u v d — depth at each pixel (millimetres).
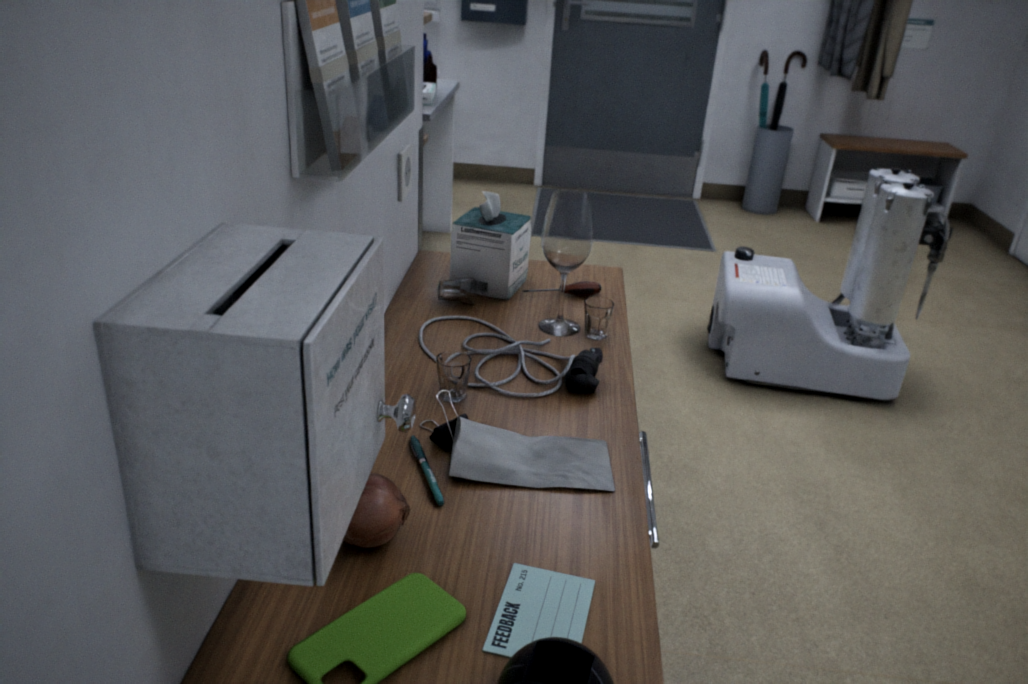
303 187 905
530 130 4946
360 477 686
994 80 4629
